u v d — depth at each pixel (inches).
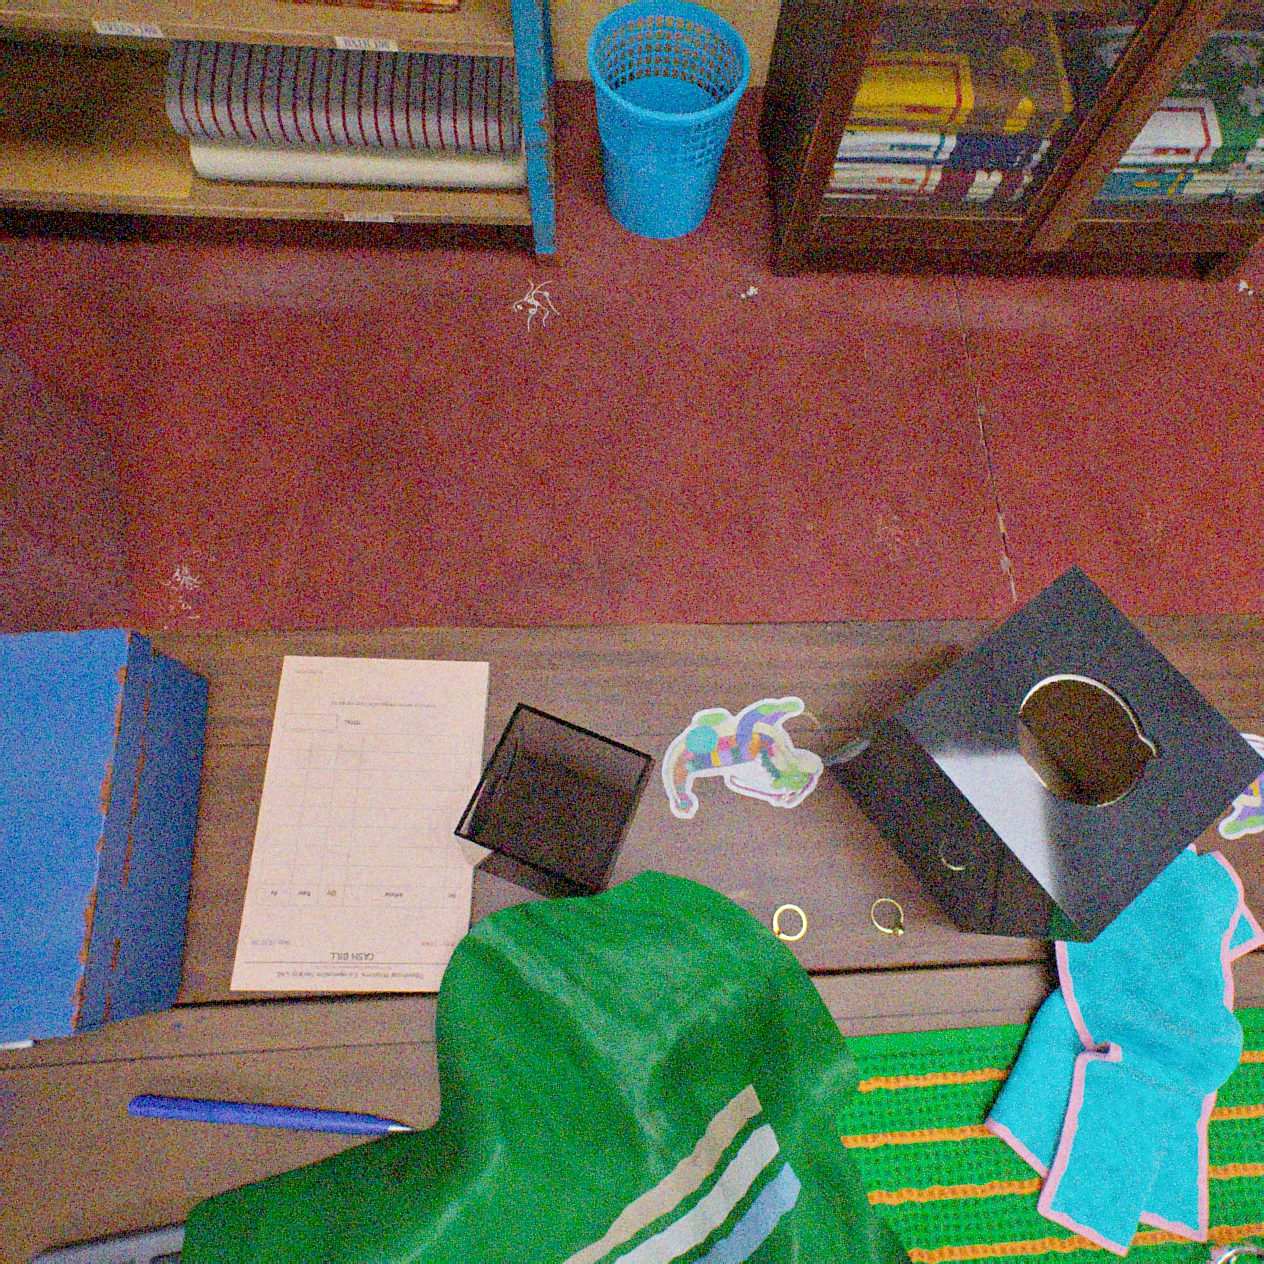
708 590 53.24
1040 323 62.16
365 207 55.33
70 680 15.49
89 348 55.76
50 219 58.84
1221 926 18.55
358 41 44.46
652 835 18.79
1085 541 56.37
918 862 18.14
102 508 49.46
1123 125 49.70
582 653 20.07
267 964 17.03
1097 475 58.16
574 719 19.53
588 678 19.87
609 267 61.02
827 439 57.54
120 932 15.03
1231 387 61.45
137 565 51.10
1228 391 61.31
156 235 59.08
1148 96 48.00
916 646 20.73
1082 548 56.18
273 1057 16.84
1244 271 65.16
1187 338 62.66
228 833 18.16
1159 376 61.33
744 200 64.01
